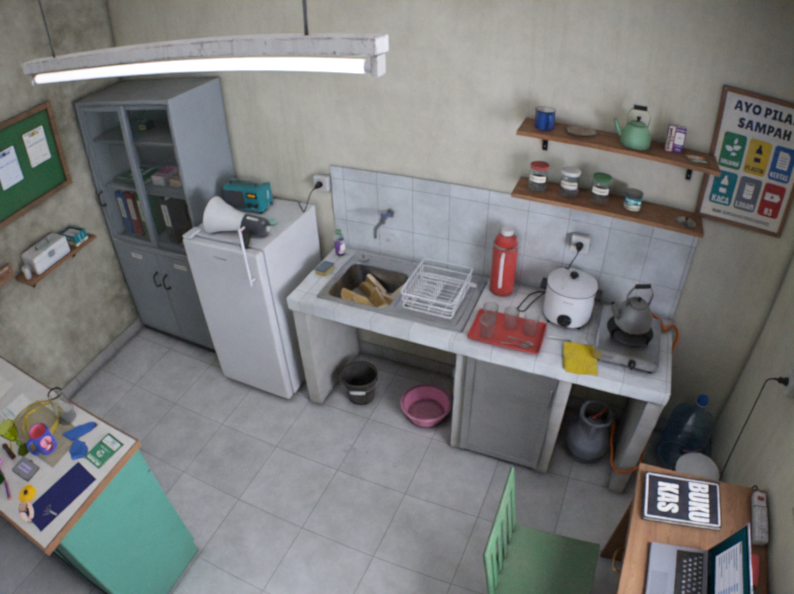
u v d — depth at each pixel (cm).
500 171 246.3
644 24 180.6
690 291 240.6
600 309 259.9
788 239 203.1
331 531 253.8
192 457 288.4
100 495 173.3
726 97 181.6
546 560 194.8
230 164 304.3
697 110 191.8
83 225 307.3
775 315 217.0
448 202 266.0
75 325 317.9
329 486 275.5
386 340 344.1
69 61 116.2
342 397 326.8
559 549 198.3
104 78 288.4
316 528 255.0
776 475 170.8
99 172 299.6
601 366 228.1
